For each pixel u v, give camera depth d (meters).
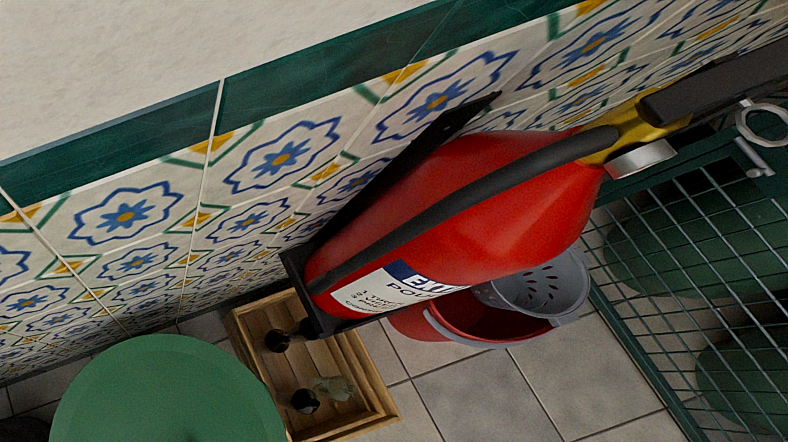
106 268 0.480
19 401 1.284
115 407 0.709
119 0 0.161
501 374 1.170
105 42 0.178
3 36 0.159
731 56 0.248
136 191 0.318
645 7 0.321
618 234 1.193
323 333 0.714
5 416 1.277
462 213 0.366
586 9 0.296
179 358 0.727
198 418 0.686
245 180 0.373
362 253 0.473
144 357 0.734
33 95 0.192
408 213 0.414
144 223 0.387
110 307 0.697
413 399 1.175
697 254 0.995
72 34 0.168
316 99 0.280
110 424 0.701
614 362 1.149
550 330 0.943
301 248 0.756
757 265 0.916
